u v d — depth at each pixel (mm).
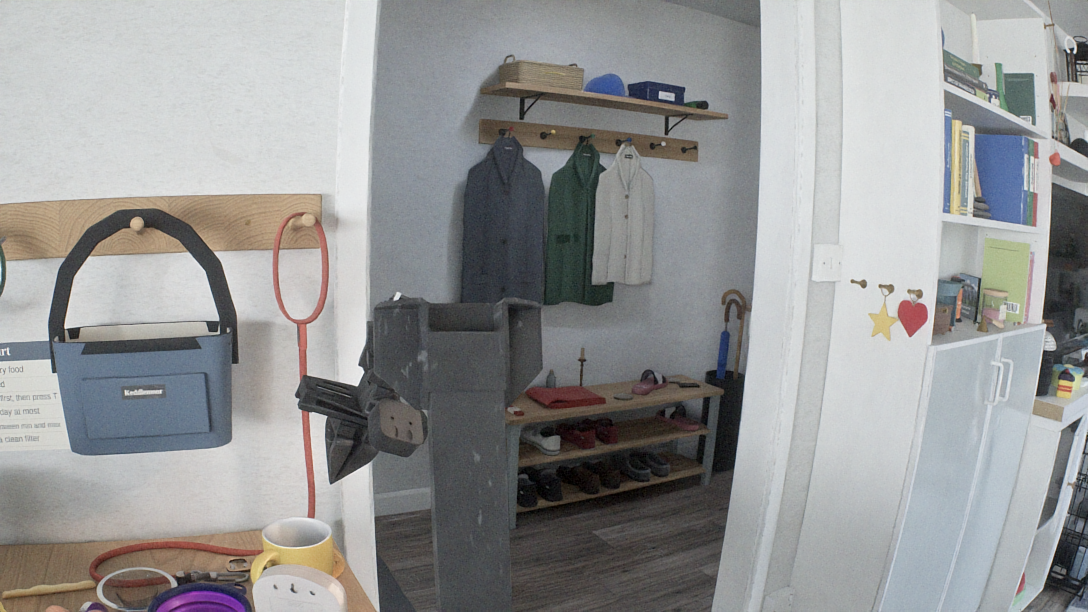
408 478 2932
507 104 2878
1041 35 1606
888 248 1453
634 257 3168
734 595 1675
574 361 3224
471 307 420
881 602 1454
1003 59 1752
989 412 1574
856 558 1530
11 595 702
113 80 852
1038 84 1652
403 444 674
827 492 1625
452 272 2885
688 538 2751
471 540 380
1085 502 2387
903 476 1421
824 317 1603
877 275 1486
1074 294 2124
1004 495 1766
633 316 3340
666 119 3256
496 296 2902
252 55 944
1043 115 1655
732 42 3391
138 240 895
